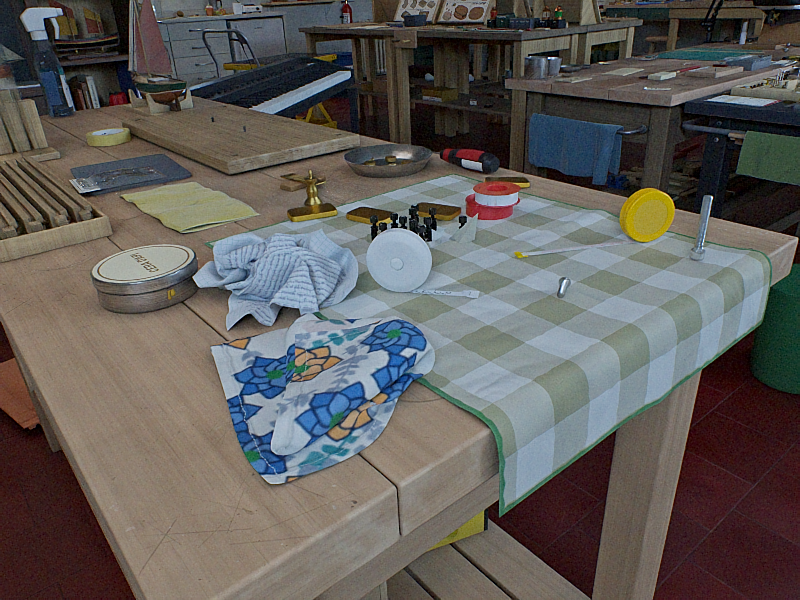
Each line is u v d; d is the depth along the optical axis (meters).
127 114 1.403
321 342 0.419
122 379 0.418
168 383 0.411
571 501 1.388
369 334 0.414
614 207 0.688
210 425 0.369
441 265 0.563
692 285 0.499
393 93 4.469
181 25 5.460
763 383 1.753
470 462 0.352
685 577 1.200
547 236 0.611
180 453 0.347
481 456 0.358
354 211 0.689
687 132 1.714
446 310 0.485
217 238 0.655
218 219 0.694
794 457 1.482
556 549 1.272
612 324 0.450
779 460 1.475
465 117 4.831
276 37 6.018
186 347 0.453
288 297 0.472
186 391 0.402
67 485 1.505
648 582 0.813
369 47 5.453
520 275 0.536
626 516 0.761
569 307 0.480
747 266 0.531
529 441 0.373
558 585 0.968
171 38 5.443
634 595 0.797
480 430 0.354
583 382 0.399
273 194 0.790
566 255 0.571
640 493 0.731
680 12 4.799
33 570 1.283
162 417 0.378
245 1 6.294
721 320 0.505
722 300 0.500
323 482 0.322
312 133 1.005
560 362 0.407
